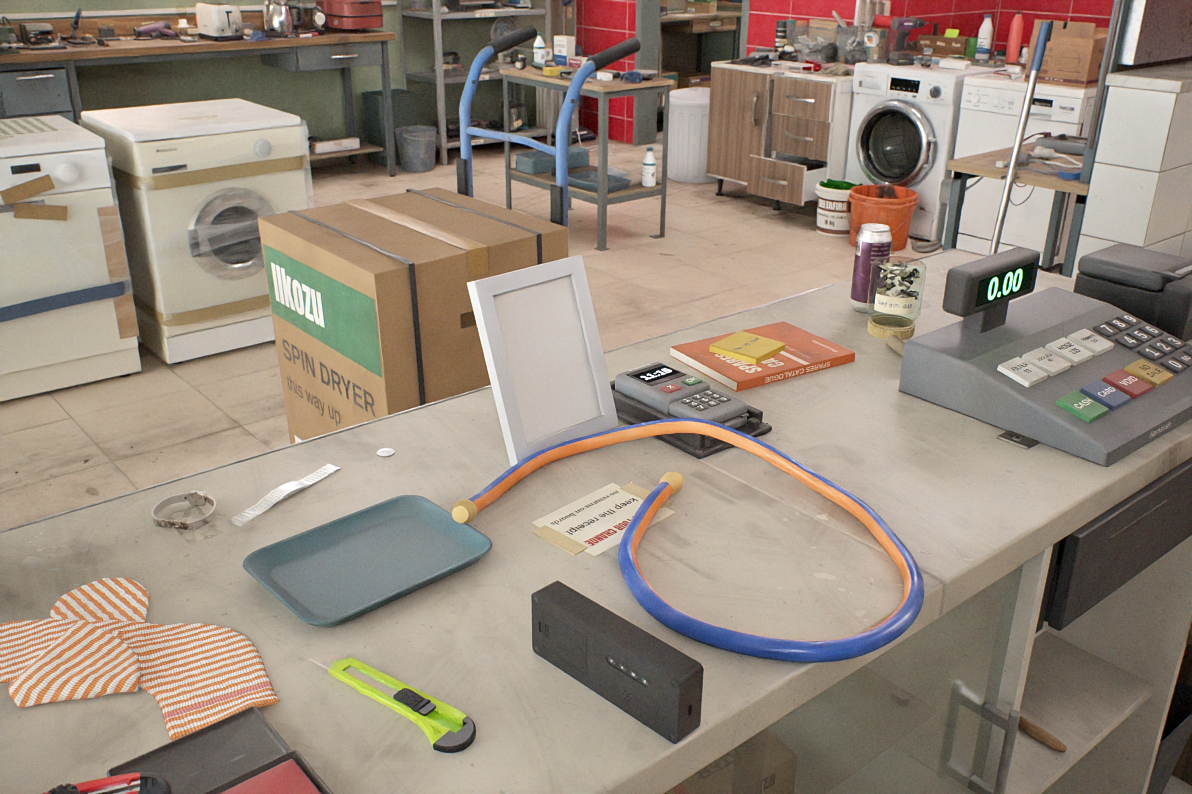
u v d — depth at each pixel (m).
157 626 0.927
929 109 5.406
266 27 6.270
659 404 1.297
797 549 1.058
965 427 1.320
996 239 3.221
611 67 8.009
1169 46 2.992
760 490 1.170
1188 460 1.342
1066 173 3.080
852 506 1.111
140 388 3.789
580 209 6.216
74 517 1.103
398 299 2.248
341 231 2.453
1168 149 2.847
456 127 7.401
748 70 6.065
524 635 0.927
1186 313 1.543
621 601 0.974
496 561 1.033
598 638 0.834
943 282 1.856
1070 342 1.402
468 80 2.737
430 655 0.900
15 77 5.405
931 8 6.711
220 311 3.938
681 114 6.722
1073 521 1.159
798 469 1.174
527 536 1.076
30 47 5.480
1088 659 1.699
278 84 6.870
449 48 7.572
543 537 1.070
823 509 1.131
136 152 3.629
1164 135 2.827
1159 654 1.627
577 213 6.130
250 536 1.071
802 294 1.793
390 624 0.939
